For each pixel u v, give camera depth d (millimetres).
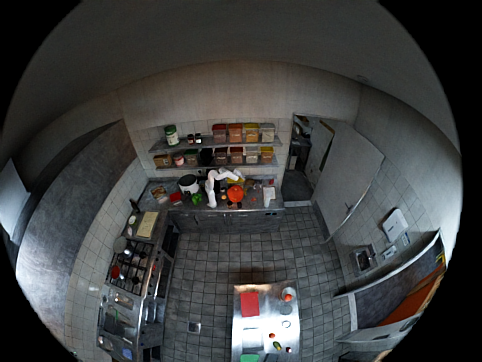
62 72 107
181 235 2798
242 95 1679
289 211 3077
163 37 279
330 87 1430
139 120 1887
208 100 1735
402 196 843
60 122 694
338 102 1551
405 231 710
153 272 1530
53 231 293
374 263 1120
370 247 1303
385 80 364
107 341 480
